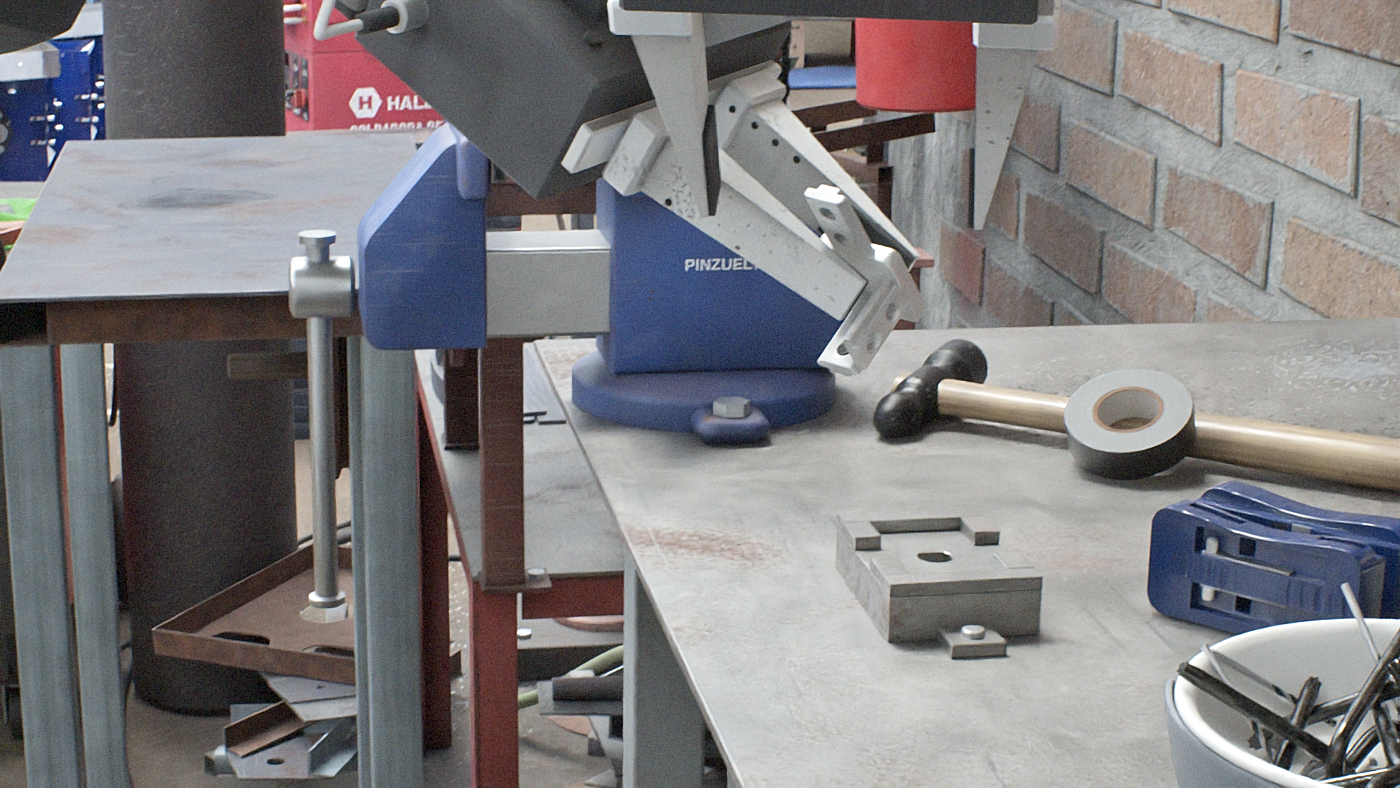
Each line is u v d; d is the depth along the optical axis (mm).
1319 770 795
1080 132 2402
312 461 1347
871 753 889
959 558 1046
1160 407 1239
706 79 706
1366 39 1753
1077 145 2412
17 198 3207
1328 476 1218
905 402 1298
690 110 692
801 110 2879
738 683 956
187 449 3066
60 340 1787
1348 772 787
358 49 4843
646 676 1476
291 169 2290
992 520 1164
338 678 2875
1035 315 2568
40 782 1872
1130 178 2263
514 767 2185
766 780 865
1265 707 782
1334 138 1815
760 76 788
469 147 1257
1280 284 1929
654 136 734
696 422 1290
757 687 952
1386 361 1486
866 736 905
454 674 3329
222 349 3041
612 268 1317
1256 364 1473
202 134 2966
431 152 1303
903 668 973
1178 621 1029
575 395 1357
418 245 1294
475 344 1314
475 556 2185
